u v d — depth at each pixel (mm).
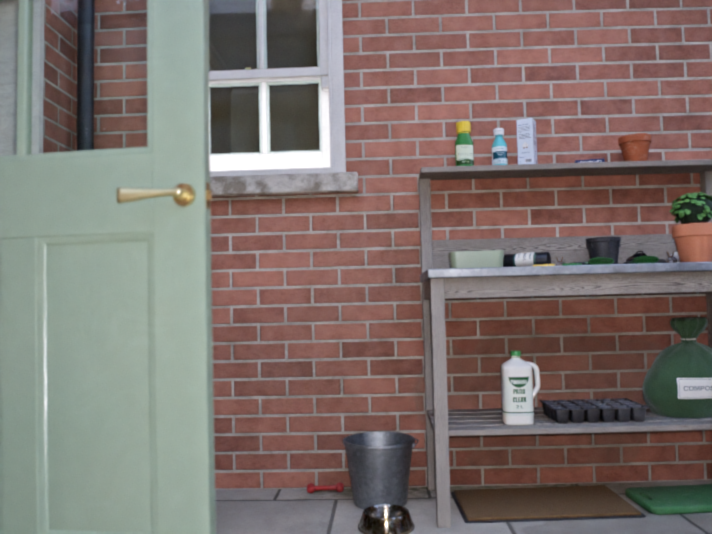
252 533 2131
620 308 2629
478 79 2695
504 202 2667
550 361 2629
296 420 2654
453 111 2692
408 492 2553
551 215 2657
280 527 2183
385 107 2703
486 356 2639
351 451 2367
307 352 2666
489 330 2644
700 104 2657
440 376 2163
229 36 5150
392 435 2552
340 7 2730
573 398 2619
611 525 2111
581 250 2612
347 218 2686
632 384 2613
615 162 2485
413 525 2140
